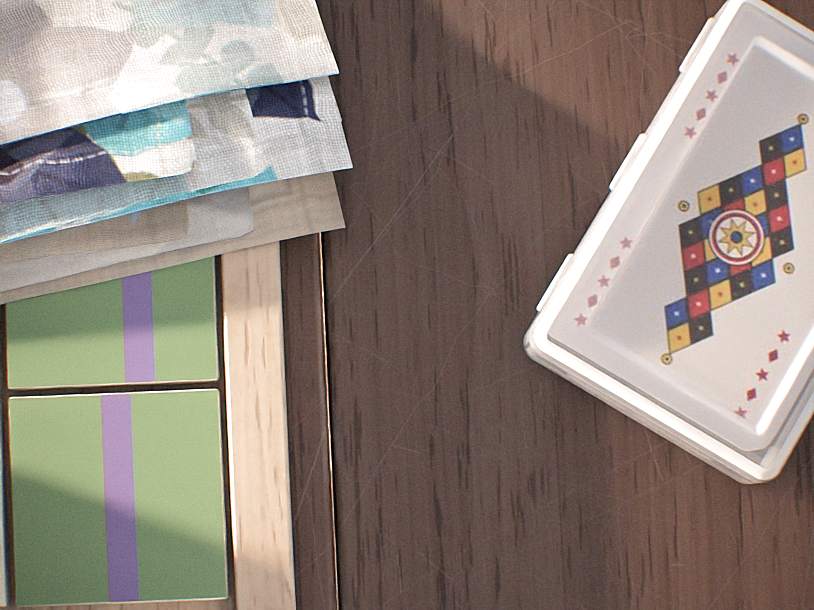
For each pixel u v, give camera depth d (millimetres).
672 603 445
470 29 458
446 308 450
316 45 447
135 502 431
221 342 442
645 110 458
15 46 438
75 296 435
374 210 452
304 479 444
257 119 438
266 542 431
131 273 436
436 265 451
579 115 457
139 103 432
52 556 428
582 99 458
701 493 448
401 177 453
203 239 436
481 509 445
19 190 427
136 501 431
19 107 431
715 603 445
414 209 452
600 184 456
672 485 448
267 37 446
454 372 448
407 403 447
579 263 434
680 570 446
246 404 434
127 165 429
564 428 448
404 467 445
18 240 433
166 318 436
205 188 432
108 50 438
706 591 446
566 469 447
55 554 428
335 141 441
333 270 450
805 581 447
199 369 435
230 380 434
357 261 450
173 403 434
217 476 432
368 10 458
